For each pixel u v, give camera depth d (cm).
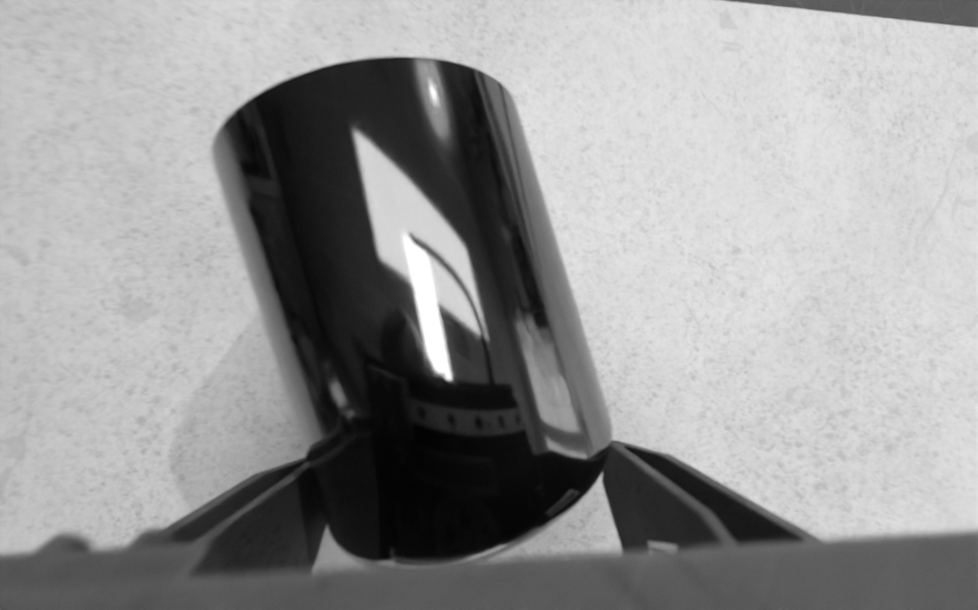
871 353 14.6
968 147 14.8
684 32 14.2
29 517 13.1
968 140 14.8
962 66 14.8
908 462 14.8
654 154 14.2
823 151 14.5
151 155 13.2
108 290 13.2
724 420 14.4
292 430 13.5
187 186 13.3
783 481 14.5
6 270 13.0
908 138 14.7
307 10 13.5
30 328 13.0
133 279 13.2
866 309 14.6
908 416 14.7
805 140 14.5
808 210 14.5
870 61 14.6
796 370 14.5
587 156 14.0
